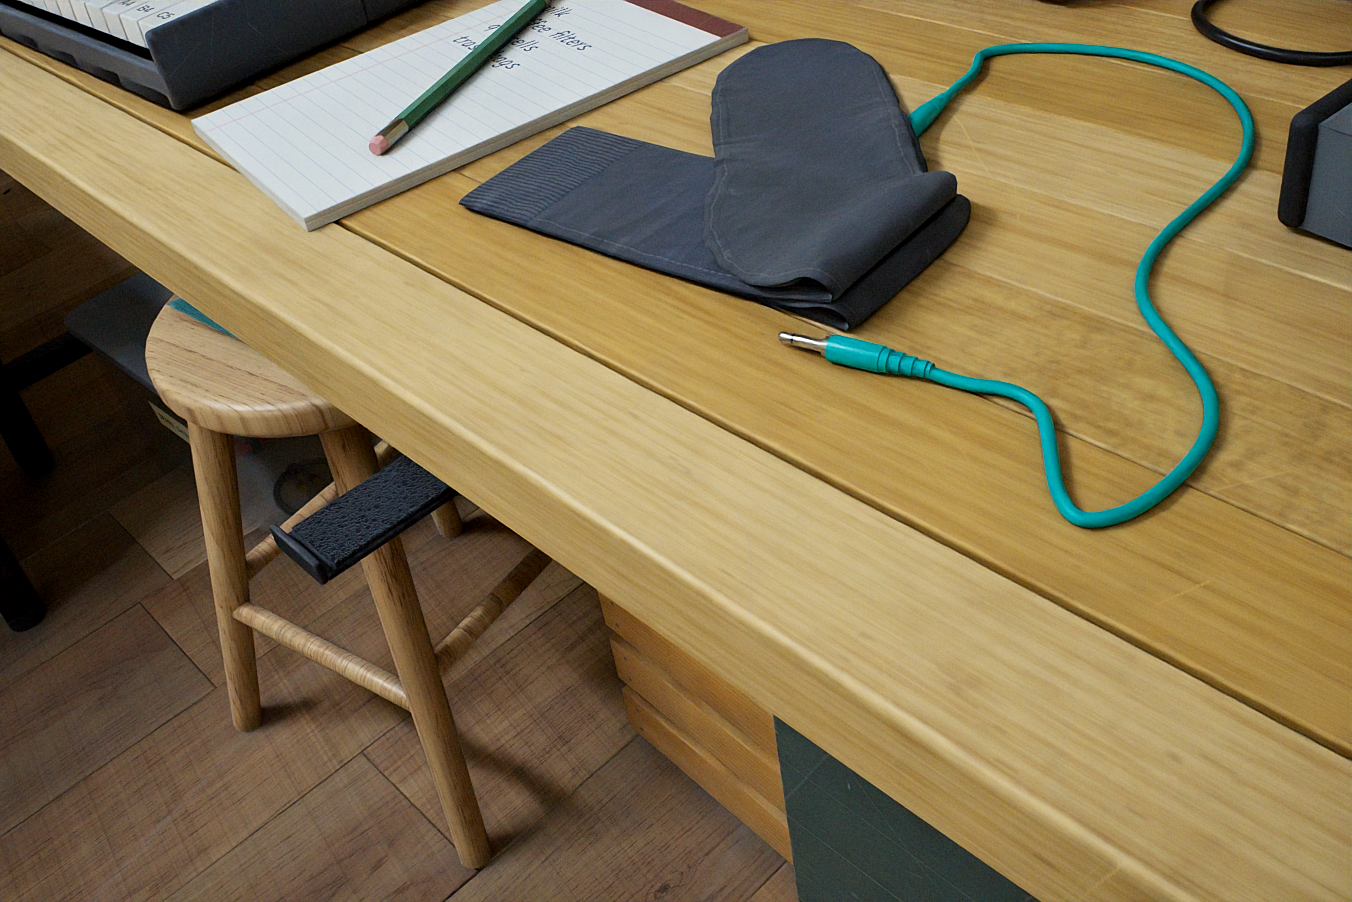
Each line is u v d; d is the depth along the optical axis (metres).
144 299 1.539
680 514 0.313
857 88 0.474
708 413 0.344
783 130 0.456
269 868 1.134
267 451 1.626
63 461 1.677
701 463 0.327
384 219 0.459
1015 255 0.380
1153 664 0.257
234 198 0.491
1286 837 0.223
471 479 0.365
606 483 0.326
